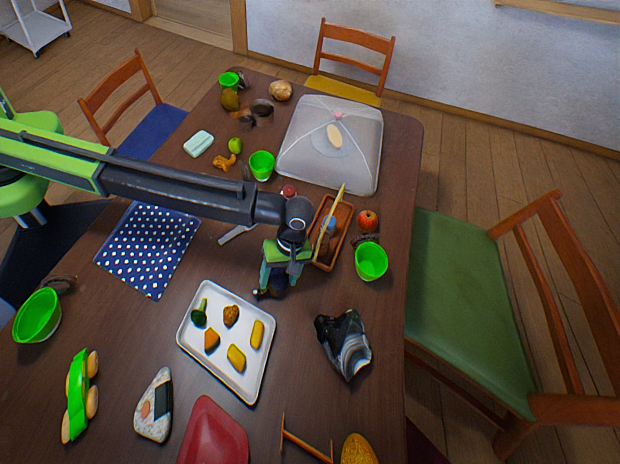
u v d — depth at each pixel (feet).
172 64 8.974
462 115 6.958
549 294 2.777
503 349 2.798
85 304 2.450
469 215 5.092
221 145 3.892
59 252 4.041
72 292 2.517
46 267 3.892
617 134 5.644
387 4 6.692
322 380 2.086
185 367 2.148
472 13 5.936
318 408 1.999
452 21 6.192
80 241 2.859
